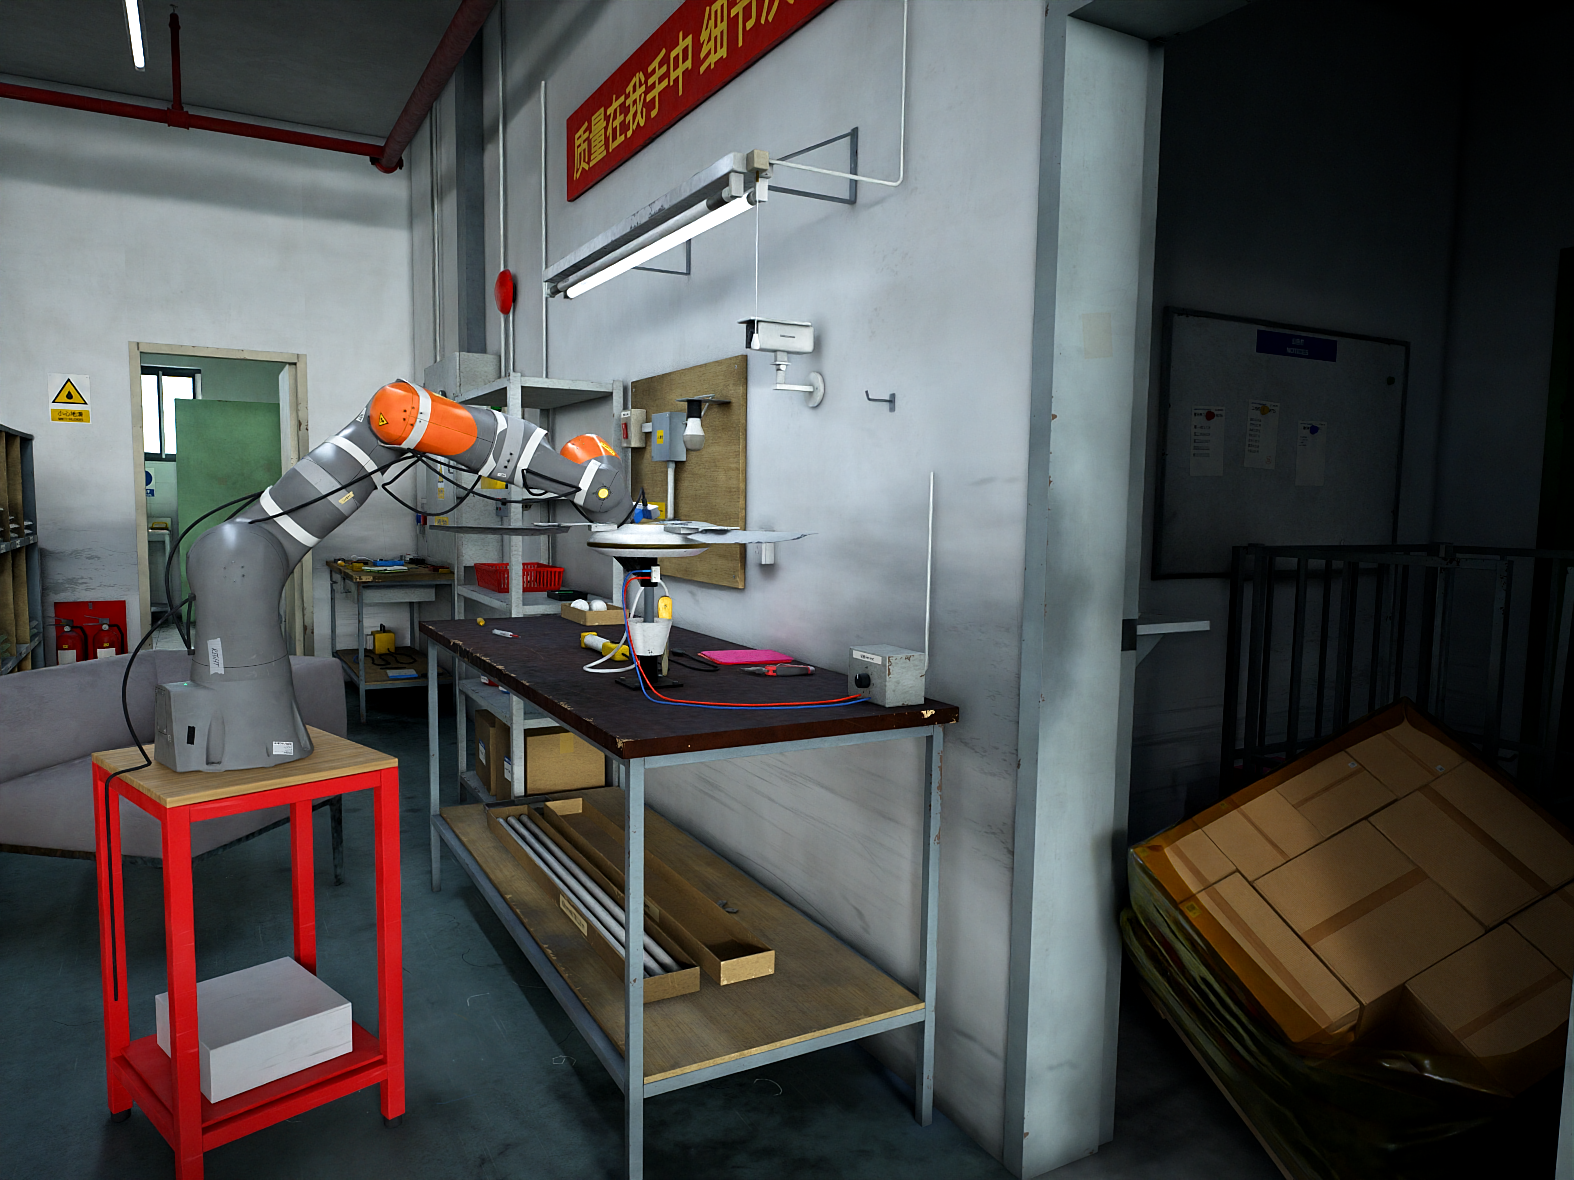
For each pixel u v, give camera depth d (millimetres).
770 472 2716
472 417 2072
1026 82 1847
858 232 2324
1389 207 3582
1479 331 3711
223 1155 1988
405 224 6896
